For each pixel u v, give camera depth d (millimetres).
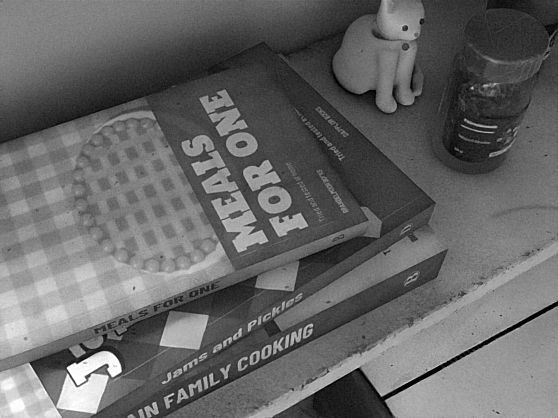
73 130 411
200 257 363
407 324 407
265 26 500
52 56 429
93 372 345
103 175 393
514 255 428
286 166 392
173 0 445
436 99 496
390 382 696
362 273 390
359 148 413
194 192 385
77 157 400
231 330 356
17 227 376
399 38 446
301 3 501
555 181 456
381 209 390
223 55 499
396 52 460
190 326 357
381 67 467
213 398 387
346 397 749
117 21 435
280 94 420
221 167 393
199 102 419
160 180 390
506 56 391
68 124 413
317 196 381
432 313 411
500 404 694
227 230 371
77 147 404
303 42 531
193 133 407
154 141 405
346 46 484
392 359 709
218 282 360
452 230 439
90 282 358
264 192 383
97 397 338
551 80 502
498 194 452
